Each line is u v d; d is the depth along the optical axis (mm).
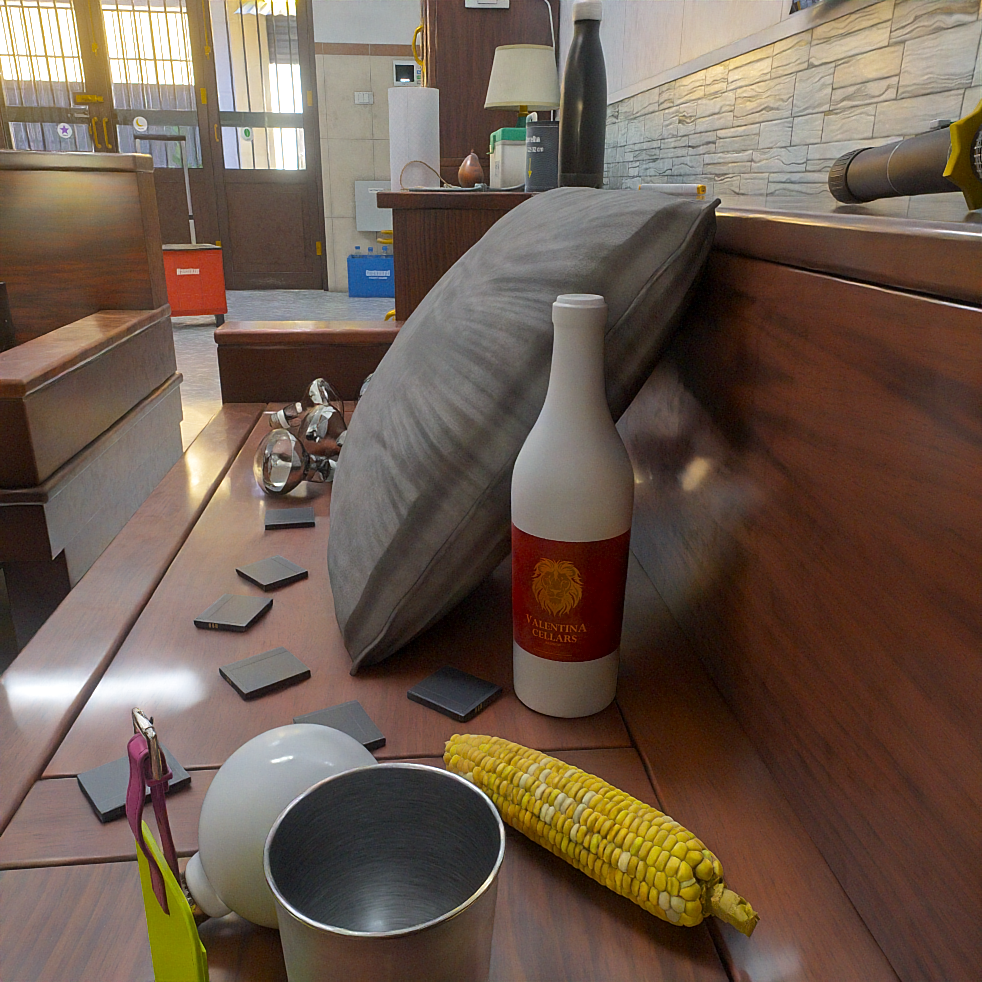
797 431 500
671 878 423
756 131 1108
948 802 369
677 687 645
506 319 621
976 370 343
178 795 530
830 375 460
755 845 493
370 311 5296
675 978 412
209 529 933
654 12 1547
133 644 702
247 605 752
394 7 5664
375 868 377
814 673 486
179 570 834
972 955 357
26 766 556
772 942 431
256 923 412
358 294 5916
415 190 1799
